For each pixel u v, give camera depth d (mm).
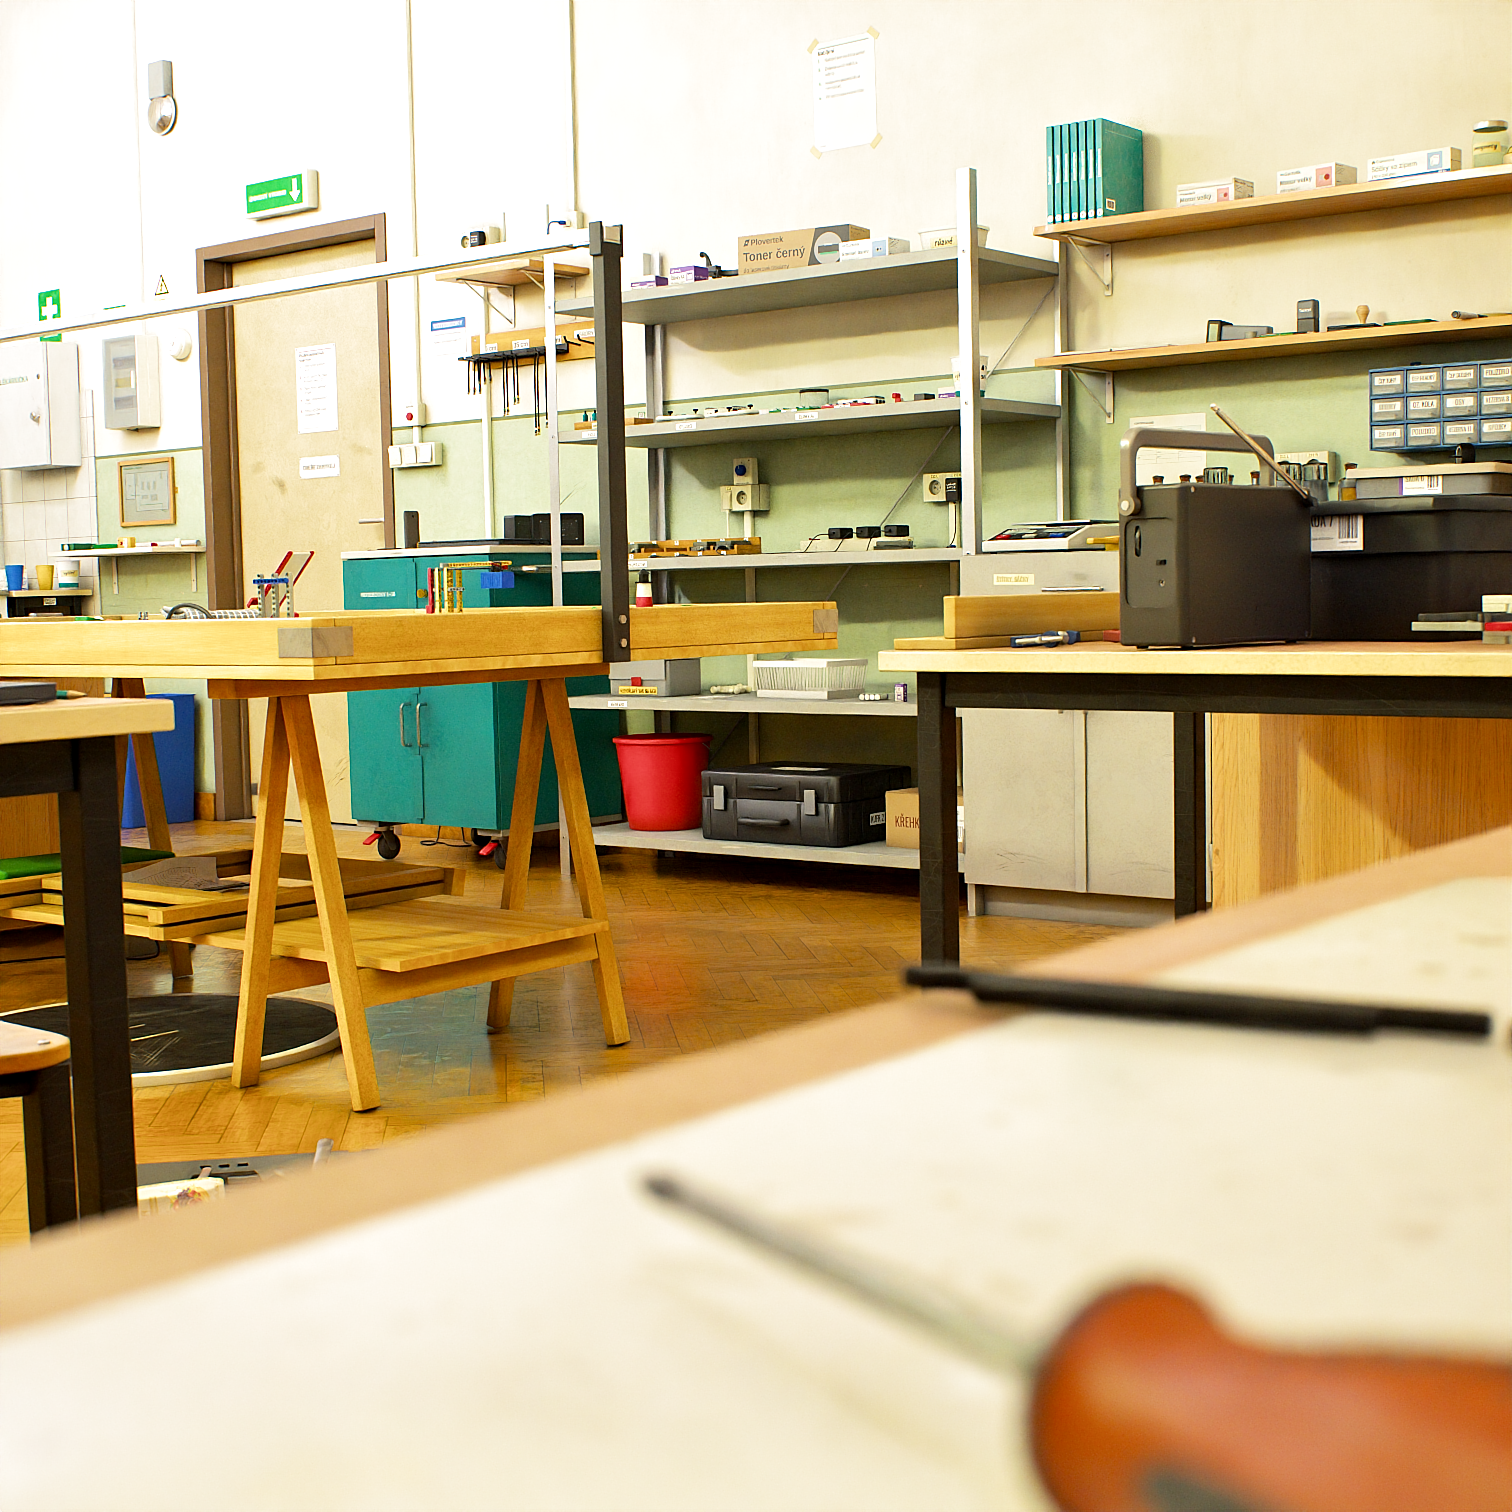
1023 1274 210
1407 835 2746
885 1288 165
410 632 3031
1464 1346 117
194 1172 2343
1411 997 343
